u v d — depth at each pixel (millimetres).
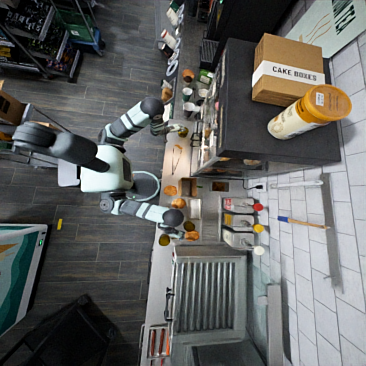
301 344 562
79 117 1907
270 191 817
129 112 491
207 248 878
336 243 482
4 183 1649
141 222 1788
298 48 448
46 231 1544
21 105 1092
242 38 919
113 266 1660
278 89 407
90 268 1624
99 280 1616
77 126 1882
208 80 1115
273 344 514
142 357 782
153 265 870
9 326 1252
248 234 795
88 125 1905
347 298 444
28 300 1414
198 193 989
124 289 1636
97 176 533
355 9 500
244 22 835
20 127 242
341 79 525
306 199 607
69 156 279
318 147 455
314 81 432
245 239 774
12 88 1848
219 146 454
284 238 691
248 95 451
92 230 1694
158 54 2262
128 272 1671
